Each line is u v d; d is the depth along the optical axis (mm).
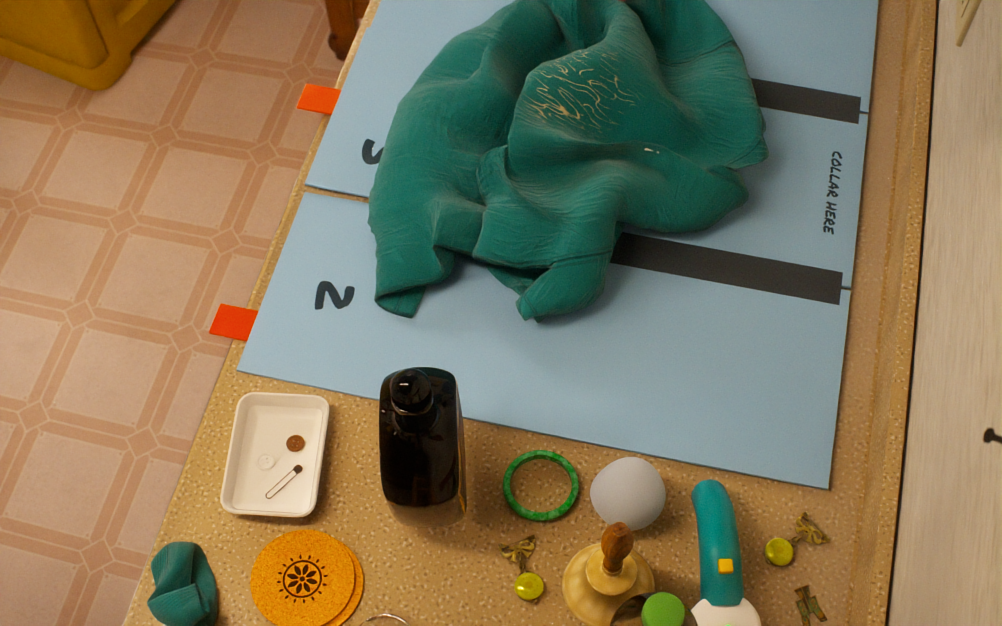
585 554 1061
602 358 1167
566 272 1150
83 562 1998
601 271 1160
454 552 1079
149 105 2492
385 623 1047
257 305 1210
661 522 1089
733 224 1241
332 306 1203
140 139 2447
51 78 2536
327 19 2602
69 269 2292
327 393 1160
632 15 1303
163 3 2558
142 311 2242
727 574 1002
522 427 1133
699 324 1183
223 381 1168
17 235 2334
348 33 2451
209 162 2413
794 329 1178
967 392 886
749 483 1107
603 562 993
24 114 2488
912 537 960
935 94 1242
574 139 1191
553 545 1080
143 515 2040
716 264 1217
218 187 2382
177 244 2316
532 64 1306
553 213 1162
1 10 2385
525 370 1163
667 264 1218
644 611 803
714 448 1117
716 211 1208
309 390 1162
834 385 1147
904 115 1295
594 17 1321
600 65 1225
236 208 2356
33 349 2205
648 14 1349
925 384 1030
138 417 2133
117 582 1980
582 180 1192
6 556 2004
